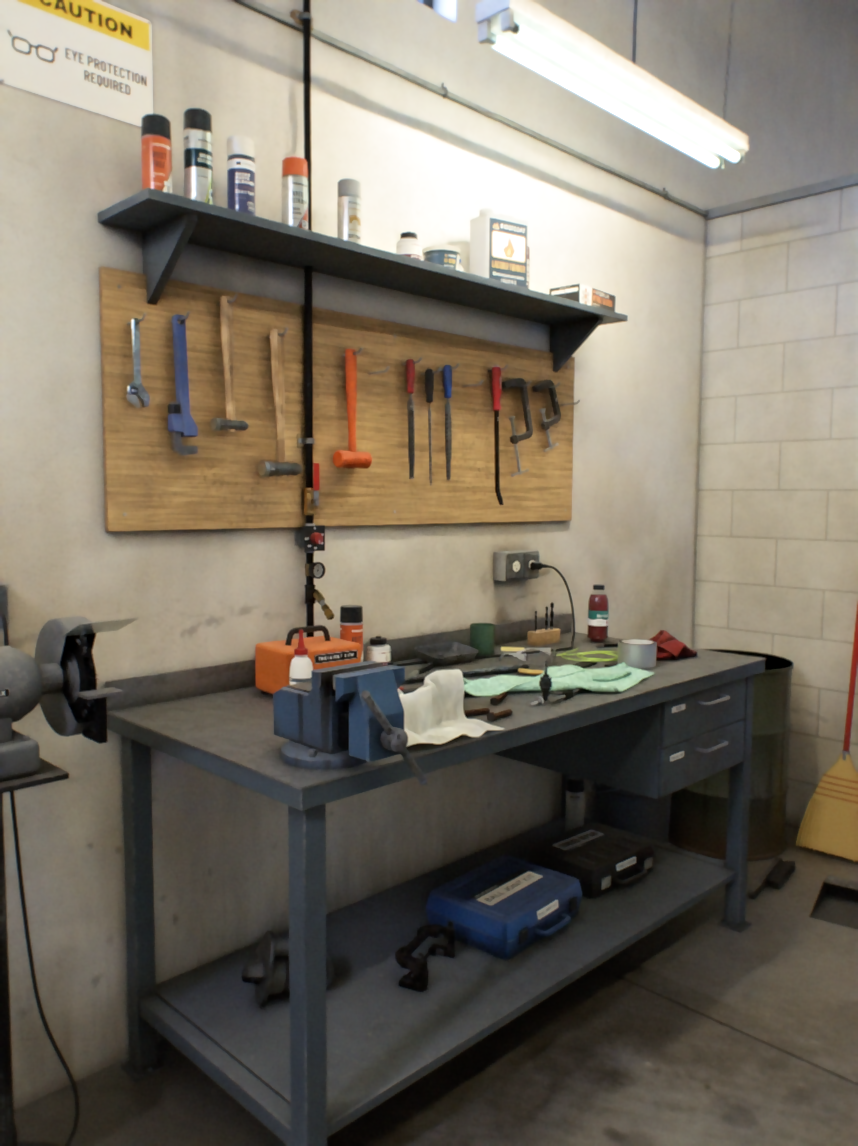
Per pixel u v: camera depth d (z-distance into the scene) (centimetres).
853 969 262.6
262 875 244.8
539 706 215.3
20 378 191.4
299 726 171.7
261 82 228.4
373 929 246.1
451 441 277.3
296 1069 164.8
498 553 302.4
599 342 339.4
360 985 217.9
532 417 311.1
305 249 221.6
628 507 360.9
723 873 284.1
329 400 248.0
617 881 269.0
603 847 281.3
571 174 320.7
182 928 228.2
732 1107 202.8
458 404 284.5
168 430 211.1
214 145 220.2
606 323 313.4
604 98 248.9
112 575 208.8
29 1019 201.8
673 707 246.7
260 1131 194.3
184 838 226.9
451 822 297.9
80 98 196.3
